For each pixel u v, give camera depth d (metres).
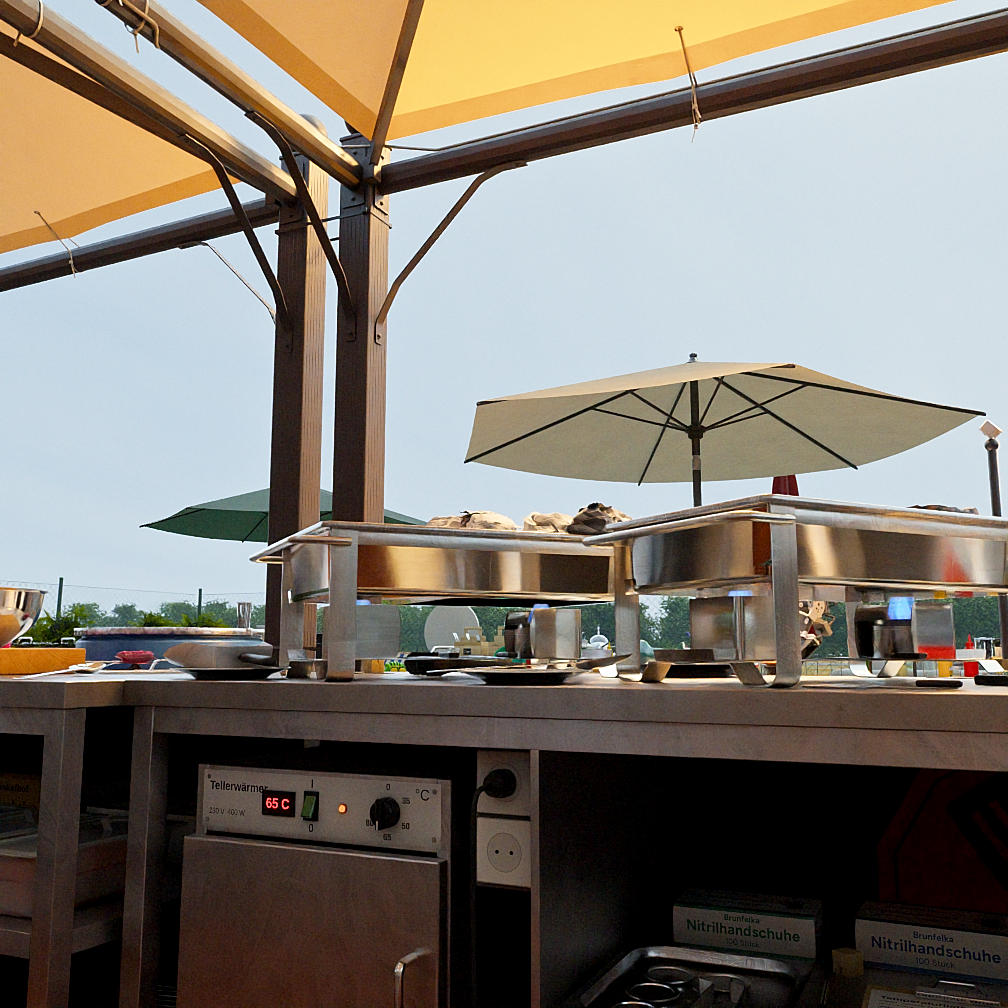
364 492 2.227
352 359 2.286
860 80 1.898
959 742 1.036
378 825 1.348
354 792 1.403
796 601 1.186
